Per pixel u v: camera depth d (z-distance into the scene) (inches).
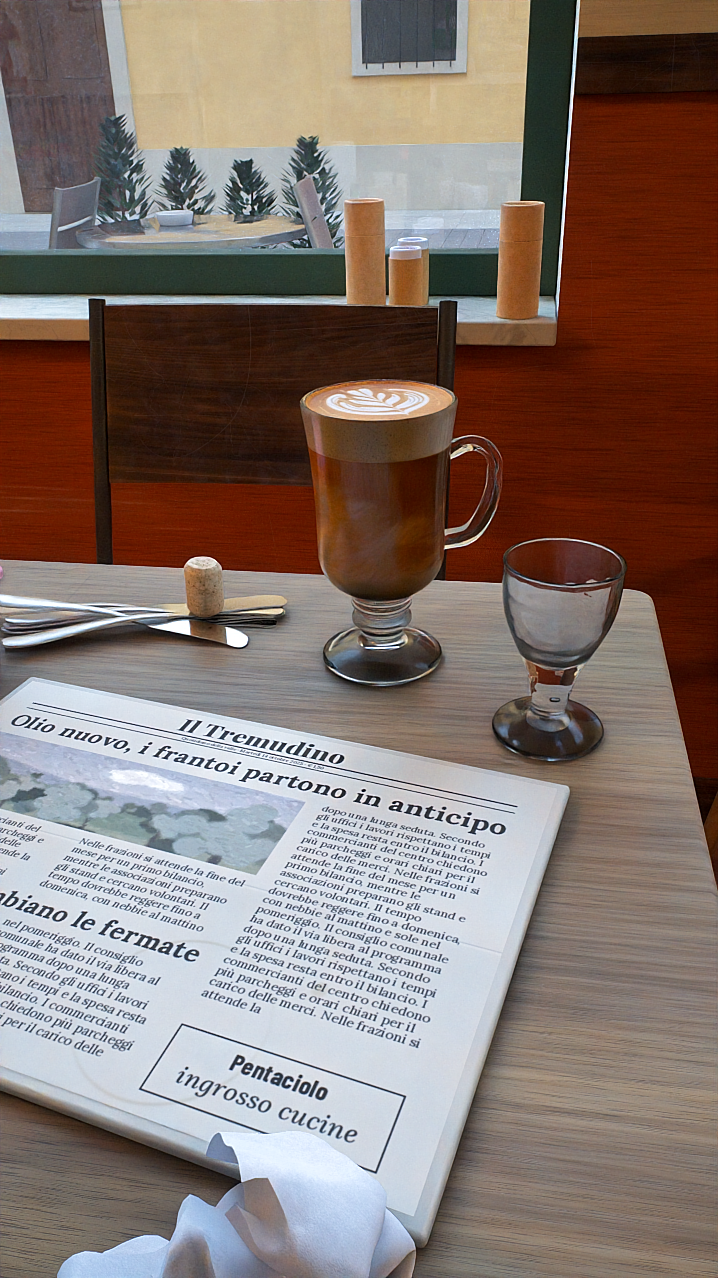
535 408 50.02
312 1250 8.05
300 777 17.39
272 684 20.64
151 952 13.89
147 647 22.17
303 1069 12.16
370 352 39.04
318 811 16.55
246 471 41.04
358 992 13.18
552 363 48.81
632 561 53.16
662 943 14.13
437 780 17.22
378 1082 11.97
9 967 13.71
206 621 23.01
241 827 16.23
